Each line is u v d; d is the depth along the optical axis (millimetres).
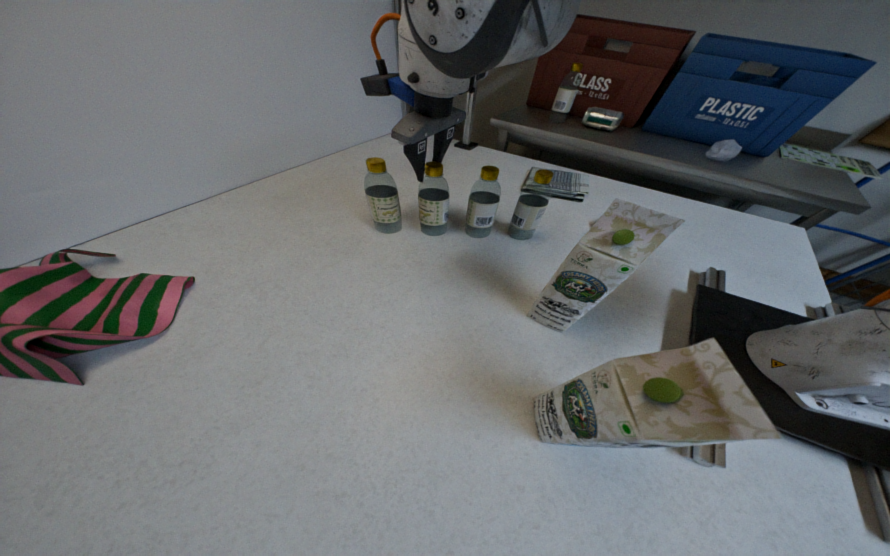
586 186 774
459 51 222
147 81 463
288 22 572
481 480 317
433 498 303
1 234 429
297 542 271
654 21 960
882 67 848
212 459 309
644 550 289
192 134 546
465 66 237
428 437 342
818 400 377
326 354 403
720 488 333
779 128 827
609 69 878
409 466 320
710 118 872
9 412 322
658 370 185
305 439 329
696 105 861
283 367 385
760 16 865
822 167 885
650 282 568
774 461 359
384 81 370
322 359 397
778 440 377
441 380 392
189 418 333
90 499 278
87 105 428
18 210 430
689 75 816
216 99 547
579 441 251
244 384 365
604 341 461
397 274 521
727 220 766
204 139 566
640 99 905
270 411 346
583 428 237
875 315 317
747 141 879
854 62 683
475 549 279
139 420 328
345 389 372
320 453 321
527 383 400
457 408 368
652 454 352
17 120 388
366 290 489
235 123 593
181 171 564
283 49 590
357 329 435
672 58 805
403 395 374
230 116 580
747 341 440
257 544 267
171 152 536
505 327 462
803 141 1030
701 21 919
